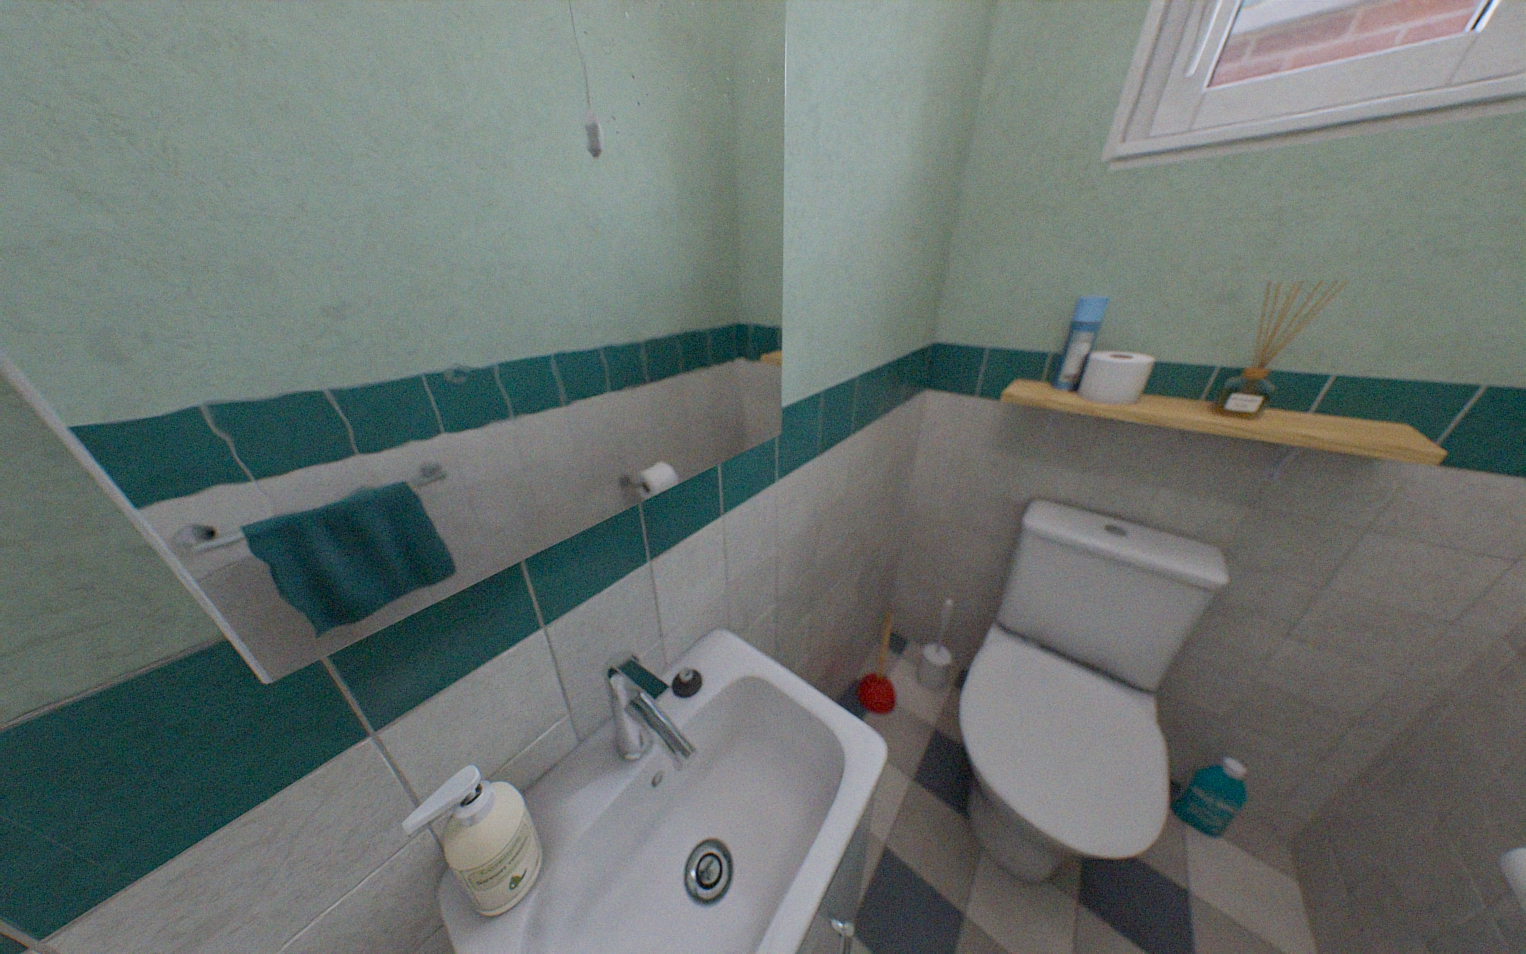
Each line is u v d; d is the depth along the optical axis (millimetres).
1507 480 809
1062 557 1118
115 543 270
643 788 575
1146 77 957
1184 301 959
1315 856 1111
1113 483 1146
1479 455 815
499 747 501
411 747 426
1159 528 1122
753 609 875
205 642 308
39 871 285
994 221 1113
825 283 765
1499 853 773
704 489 654
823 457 934
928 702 1536
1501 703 837
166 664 295
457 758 466
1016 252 1106
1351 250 818
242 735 333
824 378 853
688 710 631
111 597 275
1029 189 1051
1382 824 973
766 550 852
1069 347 1045
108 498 264
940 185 1026
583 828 510
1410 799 934
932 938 1031
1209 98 904
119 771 295
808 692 653
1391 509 892
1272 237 863
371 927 449
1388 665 973
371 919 447
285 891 384
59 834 286
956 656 1656
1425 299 793
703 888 567
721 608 782
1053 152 1005
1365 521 917
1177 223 928
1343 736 1061
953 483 1417
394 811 432
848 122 693
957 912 1069
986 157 1081
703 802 647
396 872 452
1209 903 1098
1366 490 901
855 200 767
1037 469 1246
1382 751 1025
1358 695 1018
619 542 553
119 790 298
